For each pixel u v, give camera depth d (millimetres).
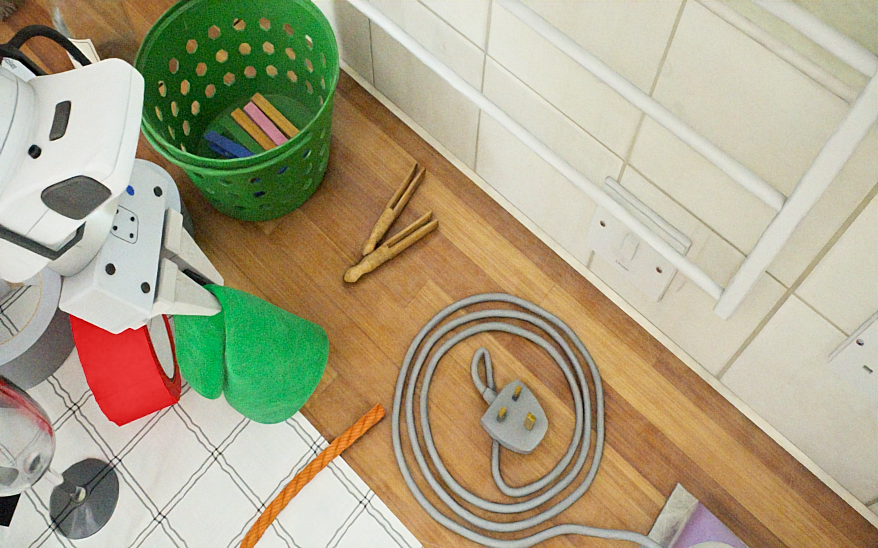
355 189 741
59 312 623
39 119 363
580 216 661
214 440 622
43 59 803
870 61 350
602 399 645
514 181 706
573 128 595
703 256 573
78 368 646
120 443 618
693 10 446
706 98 479
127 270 418
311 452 620
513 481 616
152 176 457
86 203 358
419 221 713
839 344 524
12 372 608
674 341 671
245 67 760
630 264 632
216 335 518
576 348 672
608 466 625
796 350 560
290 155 621
